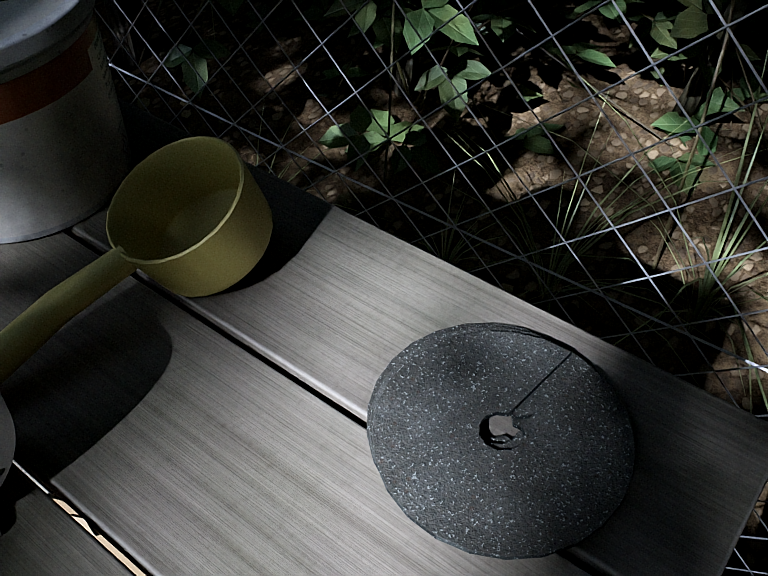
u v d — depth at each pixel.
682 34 1.224
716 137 1.673
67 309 0.333
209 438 0.321
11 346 0.324
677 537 0.283
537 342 0.335
